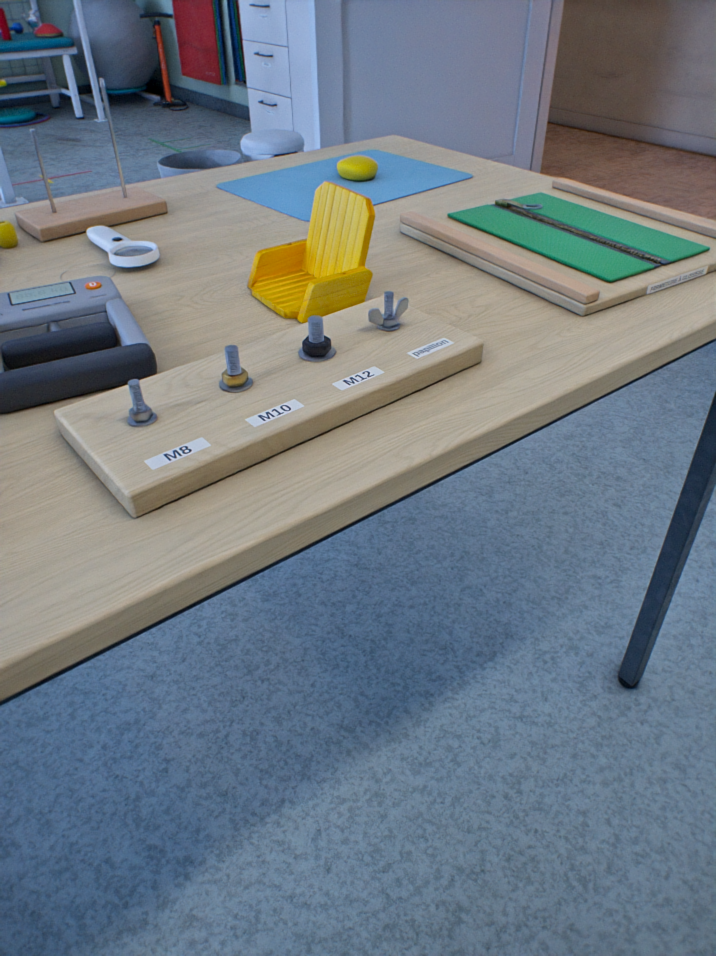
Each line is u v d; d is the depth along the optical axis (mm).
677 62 3948
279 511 420
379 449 469
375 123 2661
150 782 1064
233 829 1006
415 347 542
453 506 1569
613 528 1505
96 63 5114
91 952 886
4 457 467
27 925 911
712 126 3928
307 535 424
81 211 831
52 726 1141
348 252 642
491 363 562
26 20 4907
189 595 387
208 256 758
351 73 2510
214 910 922
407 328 568
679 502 956
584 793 1042
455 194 929
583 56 4377
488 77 2832
